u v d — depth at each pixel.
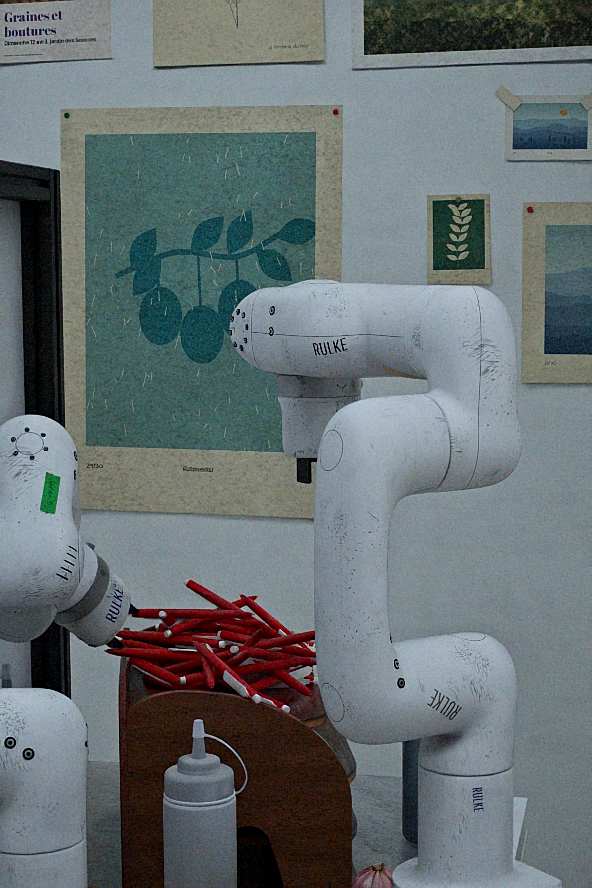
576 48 2.731
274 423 2.904
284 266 2.874
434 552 2.868
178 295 2.919
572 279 2.771
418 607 2.883
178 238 2.909
